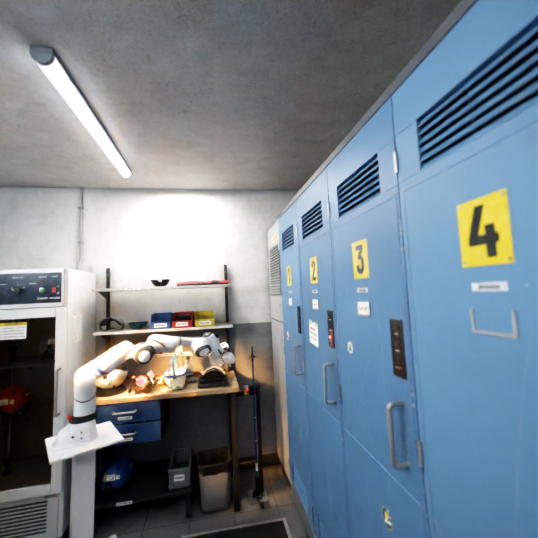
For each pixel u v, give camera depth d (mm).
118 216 2741
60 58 1260
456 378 674
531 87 518
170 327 2463
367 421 1069
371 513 1064
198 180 2649
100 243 2696
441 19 1156
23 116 1641
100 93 1475
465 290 643
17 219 2608
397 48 1277
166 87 1449
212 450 2451
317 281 1526
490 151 579
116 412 2118
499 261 565
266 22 1126
